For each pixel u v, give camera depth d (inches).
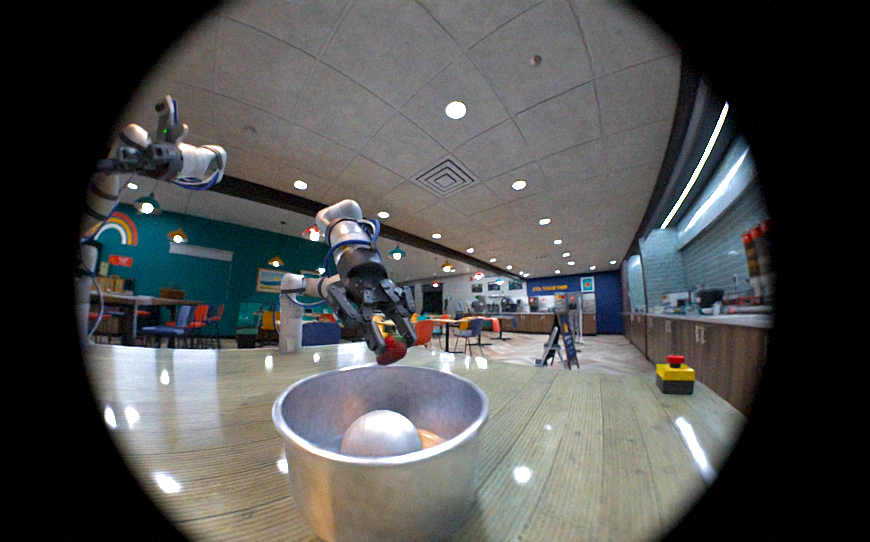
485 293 390.16
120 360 10.07
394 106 47.65
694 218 67.38
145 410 6.27
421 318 194.15
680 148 36.40
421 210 110.46
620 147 50.54
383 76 38.36
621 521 3.30
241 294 169.87
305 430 7.73
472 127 54.25
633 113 36.82
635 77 26.98
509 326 322.53
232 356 21.56
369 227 121.59
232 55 24.58
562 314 112.10
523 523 4.44
